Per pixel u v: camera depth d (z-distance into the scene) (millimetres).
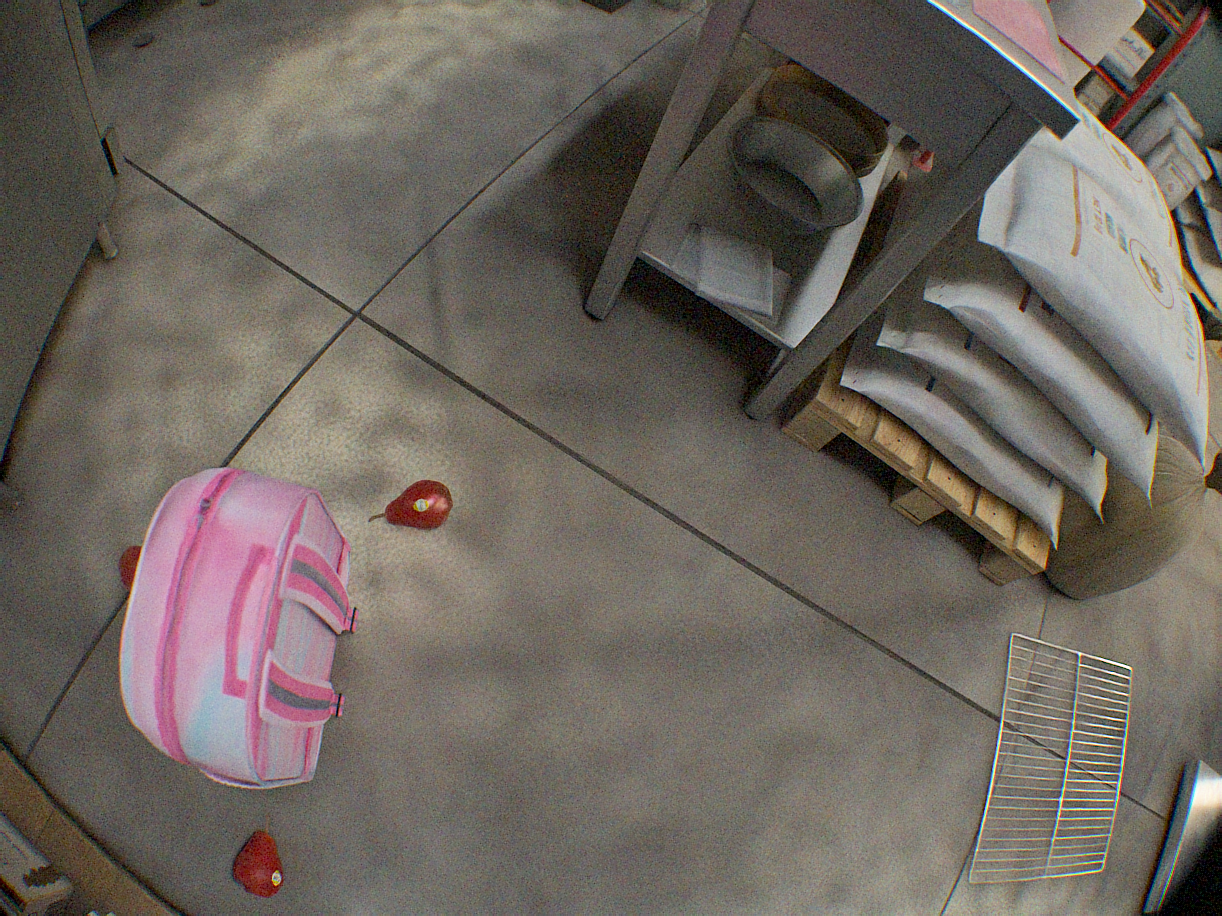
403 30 1472
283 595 503
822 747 968
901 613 1101
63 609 783
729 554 1084
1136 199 849
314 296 1104
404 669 893
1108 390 774
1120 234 733
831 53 617
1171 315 692
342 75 1357
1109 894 904
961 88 560
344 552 827
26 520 816
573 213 1306
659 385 1181
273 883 664
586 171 1366
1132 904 894
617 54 1594
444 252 1199
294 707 538
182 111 1223
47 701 715
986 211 774
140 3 1377
